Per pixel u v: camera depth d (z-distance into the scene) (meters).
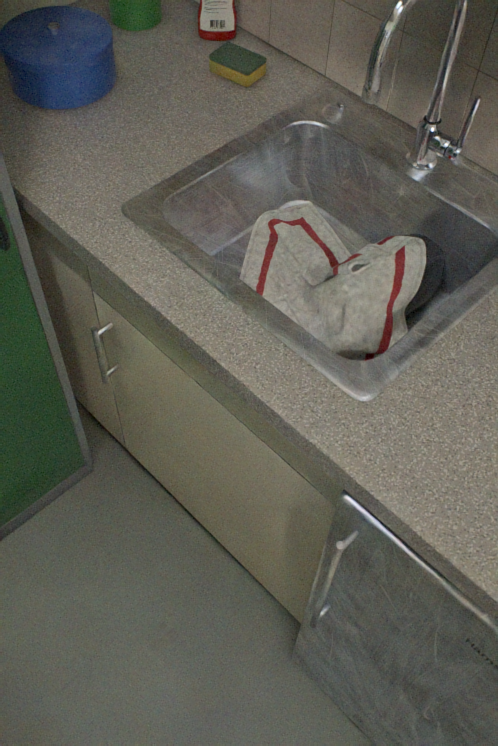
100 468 1.906
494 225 1.160
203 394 1.201
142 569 1.750
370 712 1.392
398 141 1.279
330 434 0.925
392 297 1.153
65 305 1.473
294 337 1.012
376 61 0.948
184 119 1.301
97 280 1.259
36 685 1.590
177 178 1.202
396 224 1.300
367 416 0.943
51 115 1.296
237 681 1.608
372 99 0.990
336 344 1.141
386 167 1.248
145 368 1.336
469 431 0.934
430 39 1.178
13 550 1.768
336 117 1.302
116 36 1.454
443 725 1.145
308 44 1.376
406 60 1.235
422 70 1.223
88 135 1.266
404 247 1.197
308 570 1.313
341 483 0.921
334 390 0.965
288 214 1.406
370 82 0.972
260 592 1.726
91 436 1.961
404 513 0.864
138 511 1.838
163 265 1.089
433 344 1.015
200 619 1.685
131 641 1.651
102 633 1.659
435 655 1.012
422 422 0.940
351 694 1.416
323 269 1.309
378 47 0.936
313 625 1.199
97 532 1.801
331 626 1.270
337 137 1.293
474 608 0.866
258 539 1.421
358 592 1.088
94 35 1.291
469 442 0.925
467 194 1.202
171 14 1.509
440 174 1.230
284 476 1.147
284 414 0.941
